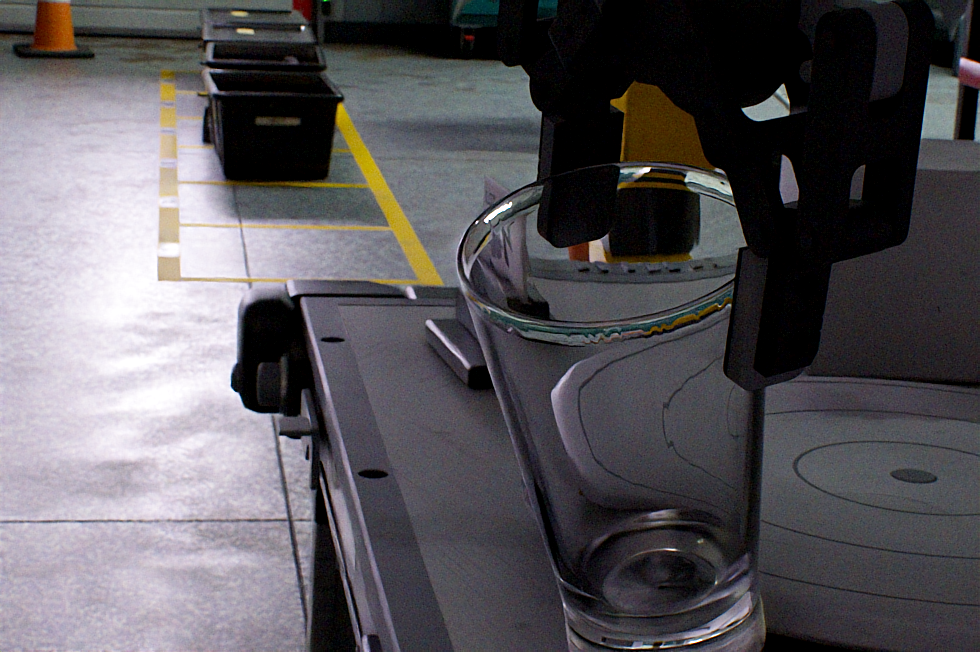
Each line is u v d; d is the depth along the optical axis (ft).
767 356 1.674
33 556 8.685
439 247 15.185
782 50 1.632
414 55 26.926
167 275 13.877
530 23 1.861
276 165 17.619
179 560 8.712
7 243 14.630
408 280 14.066
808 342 1.680
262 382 3.772
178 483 9.688
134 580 8.469
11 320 12.518
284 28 22.237
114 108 21.139
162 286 13.568
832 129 1.524
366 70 25.163
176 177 17.468
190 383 11.350
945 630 2.162
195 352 11.990
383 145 19.648
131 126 20.048
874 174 1.592
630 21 1.720
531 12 1.856
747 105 1.672
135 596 8.301
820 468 2.648
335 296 3.949
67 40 25.071
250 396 3.887
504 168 18.695
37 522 9.108
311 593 4.144
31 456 9.984
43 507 9.282
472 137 20.386
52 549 8.774
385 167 18.453
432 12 27.941
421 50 27.520
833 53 1.506
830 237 1.551
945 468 2.673
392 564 2.557
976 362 3.508
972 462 2.704
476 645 2.324
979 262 3.469
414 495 2.821
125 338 12.227
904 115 1.543
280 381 3.776
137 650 7.779
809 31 1.562
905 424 2.862
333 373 3.404
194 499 9.477
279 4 27.458
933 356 3.502
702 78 1.618
